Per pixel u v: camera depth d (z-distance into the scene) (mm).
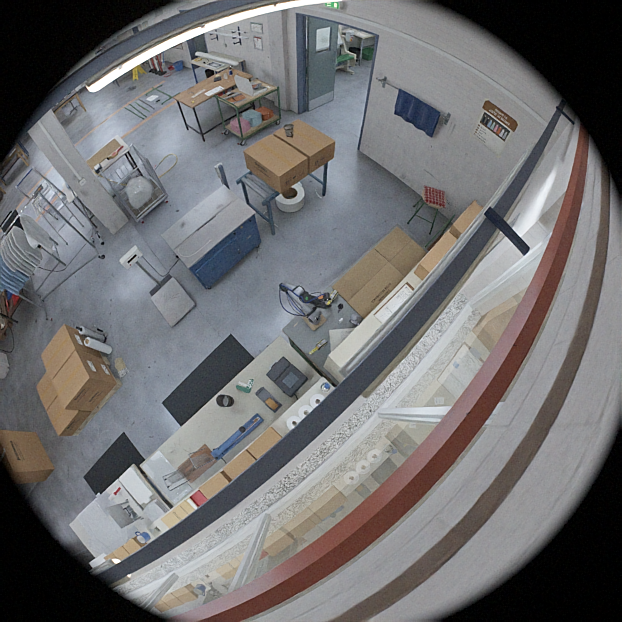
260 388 2415
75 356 2693
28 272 2812
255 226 3381
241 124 4175
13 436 2420
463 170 3125
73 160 2476
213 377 3381
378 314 1827
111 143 3506
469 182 3189
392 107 3178
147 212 3894
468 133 2633
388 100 3122
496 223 784
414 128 3210
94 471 2965
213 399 2453
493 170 2739
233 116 4463
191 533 558
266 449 1764
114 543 1943
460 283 791
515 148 2254
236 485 602
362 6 1966
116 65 712
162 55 5699
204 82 3888
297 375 2356
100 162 3384
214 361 3434
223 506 585
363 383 670
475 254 764
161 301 3550
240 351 3469
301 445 632
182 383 3359
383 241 2964
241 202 3169
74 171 2587
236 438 2163
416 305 721
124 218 3931
